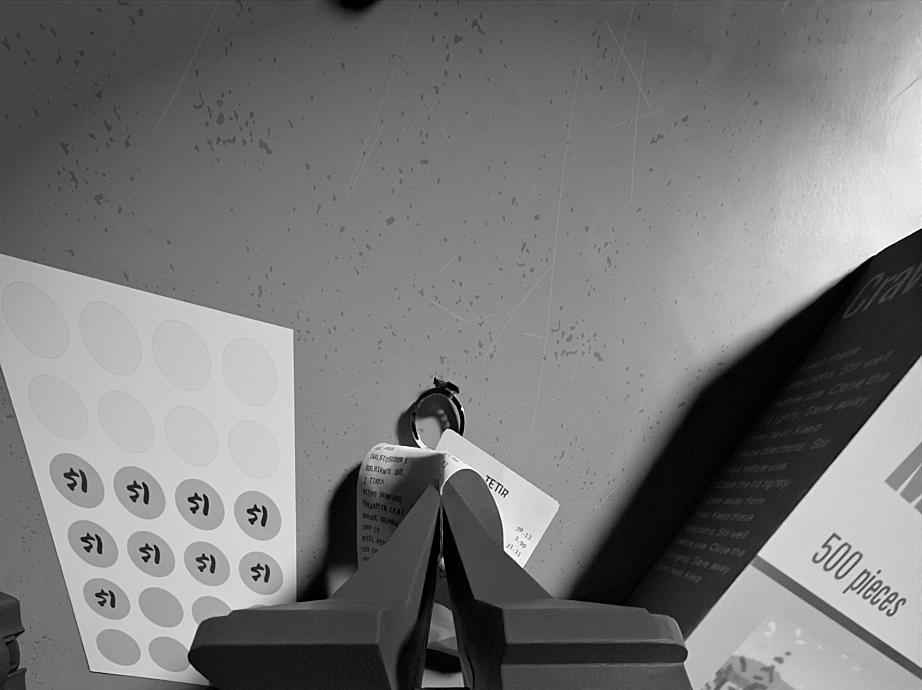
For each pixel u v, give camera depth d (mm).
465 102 106
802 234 122
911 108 111
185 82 102
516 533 162
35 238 115
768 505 126
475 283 124
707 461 153
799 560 124
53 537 154
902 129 113
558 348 133
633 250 122
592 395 140
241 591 168
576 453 149
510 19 100
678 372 138
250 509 153
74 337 125
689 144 112
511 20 100
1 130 105
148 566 161
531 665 56
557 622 52
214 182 111
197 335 127
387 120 107
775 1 101
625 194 116
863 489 115
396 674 70
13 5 96
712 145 112
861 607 134
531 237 120
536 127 109
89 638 174
